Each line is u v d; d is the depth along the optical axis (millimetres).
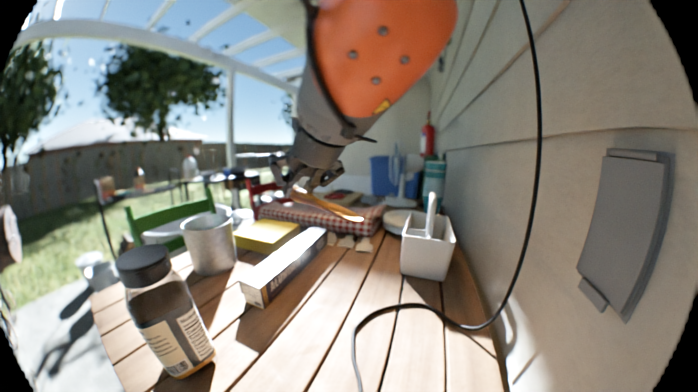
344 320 322
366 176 3755
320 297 373
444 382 198
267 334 272
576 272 127
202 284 371
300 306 345
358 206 1063
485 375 180
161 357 139
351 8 104
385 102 176
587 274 102
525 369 153
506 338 231
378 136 3571
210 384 167
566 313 128
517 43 238
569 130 151
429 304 344
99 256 981
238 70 2427
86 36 523
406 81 153
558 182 184
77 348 348
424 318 310
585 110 117
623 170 68
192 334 177
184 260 453
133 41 1016
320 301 361
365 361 233
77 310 586
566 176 168
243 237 546
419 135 3299
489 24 354
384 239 652
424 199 833
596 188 114
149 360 164
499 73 354
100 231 1868
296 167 300
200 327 190
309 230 579
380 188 2412
